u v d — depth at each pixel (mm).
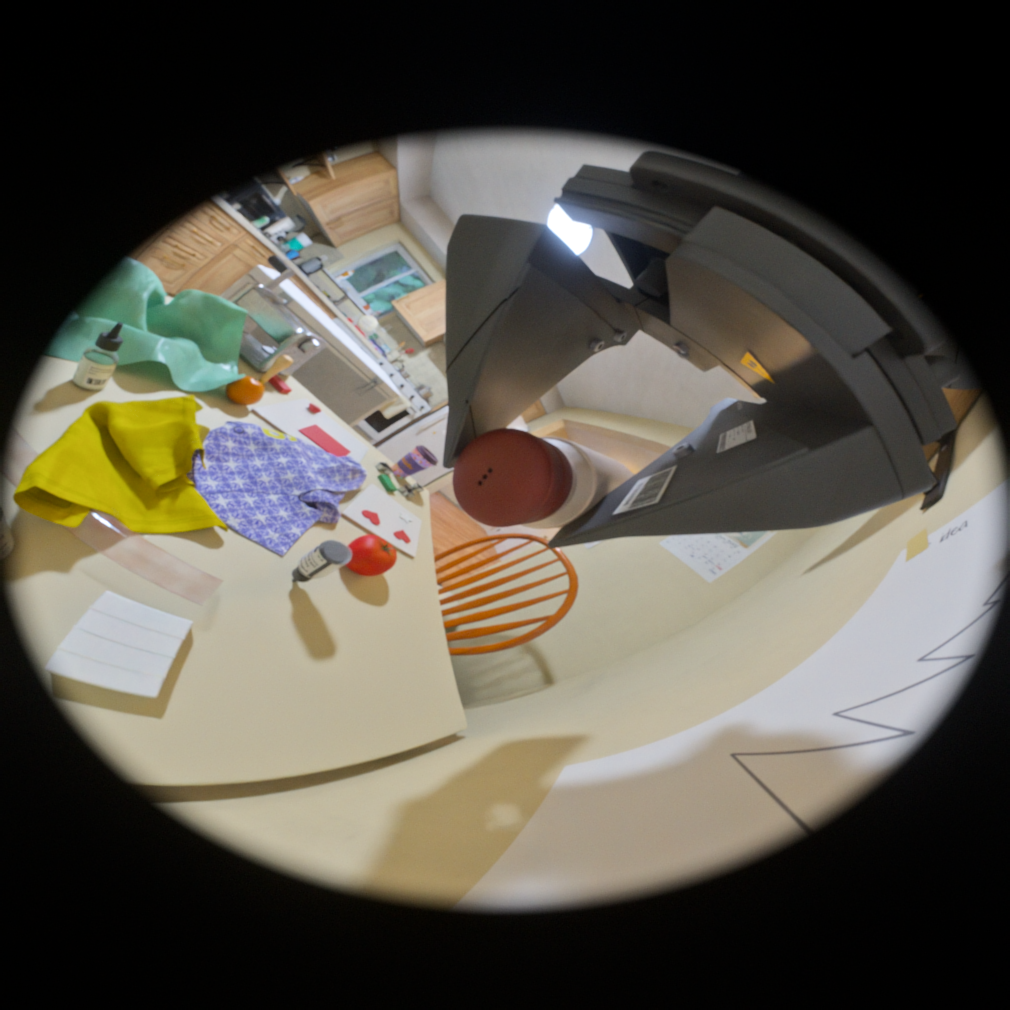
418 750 126
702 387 901
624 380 1388
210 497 114
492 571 653
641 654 453
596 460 72
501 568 652
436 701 169
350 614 179
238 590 104
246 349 194
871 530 98
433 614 287
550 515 66
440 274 1213
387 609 225
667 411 1288
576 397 2169
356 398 936
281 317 173
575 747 81
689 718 65
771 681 54
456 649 458
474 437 65
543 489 51
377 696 130
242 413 177
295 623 127
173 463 82
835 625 53
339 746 73
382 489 419
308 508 209
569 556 977
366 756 77
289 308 380
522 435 52
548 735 117
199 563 88
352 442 411
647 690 149
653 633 590
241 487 146
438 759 99
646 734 68
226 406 155
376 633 187
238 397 159
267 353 248
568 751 78
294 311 397
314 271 748
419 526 441
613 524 50
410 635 222
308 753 56
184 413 99
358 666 142
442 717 155
